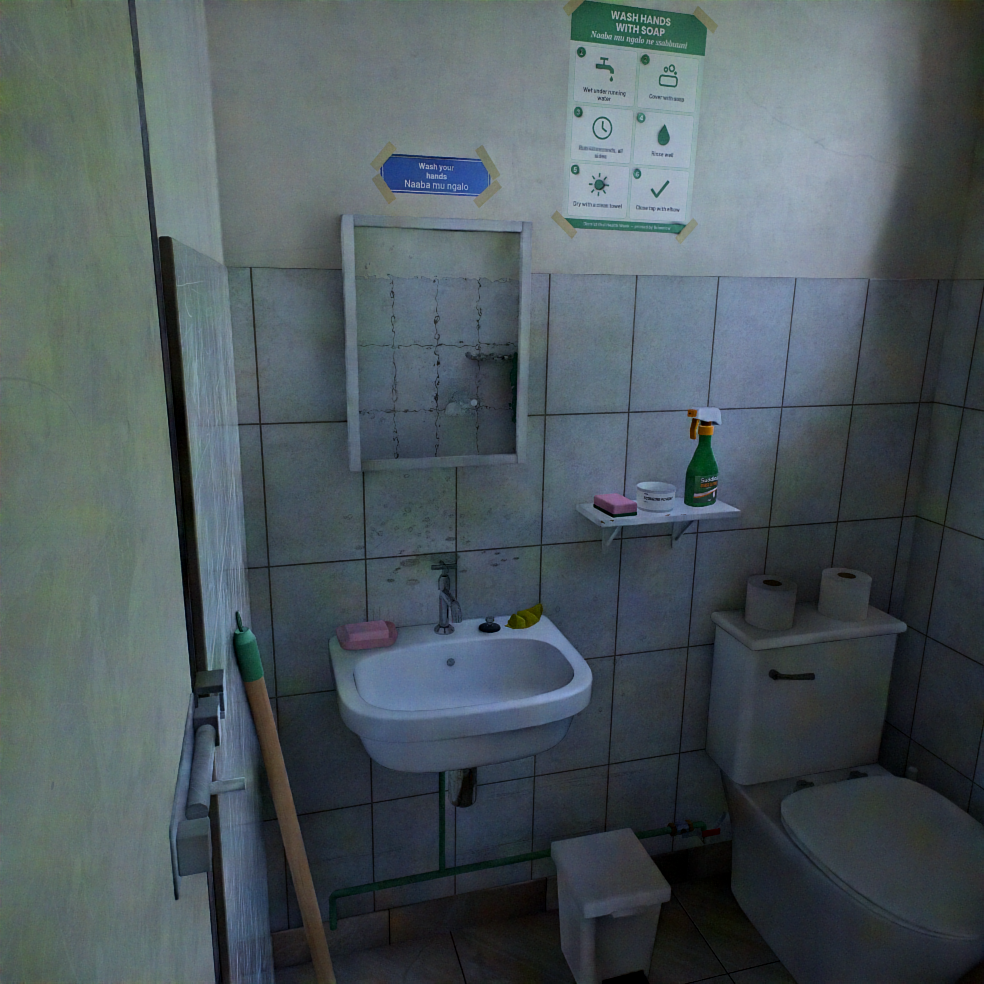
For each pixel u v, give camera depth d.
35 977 0.176
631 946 1.818
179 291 0.511
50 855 0.191
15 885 0.166
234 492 1.196
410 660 1.677
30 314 0.200
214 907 0.600
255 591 1.666
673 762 2.087
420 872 1.951
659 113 1.664
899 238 1.899
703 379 1.837
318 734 1.786
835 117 1.778
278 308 1.543
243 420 1.575
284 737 1.765
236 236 1.499
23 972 0.168
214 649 0.625
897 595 2.161
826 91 1.757
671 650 1.999
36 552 0.193
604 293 1.720
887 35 1.765
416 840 1.925
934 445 2.040
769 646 1.830
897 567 2.137
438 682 1.704
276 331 1.552
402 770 1.466
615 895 1.764
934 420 2.035
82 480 0.245
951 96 1.845
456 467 1.722
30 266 0.203
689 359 1.815
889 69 1.786
